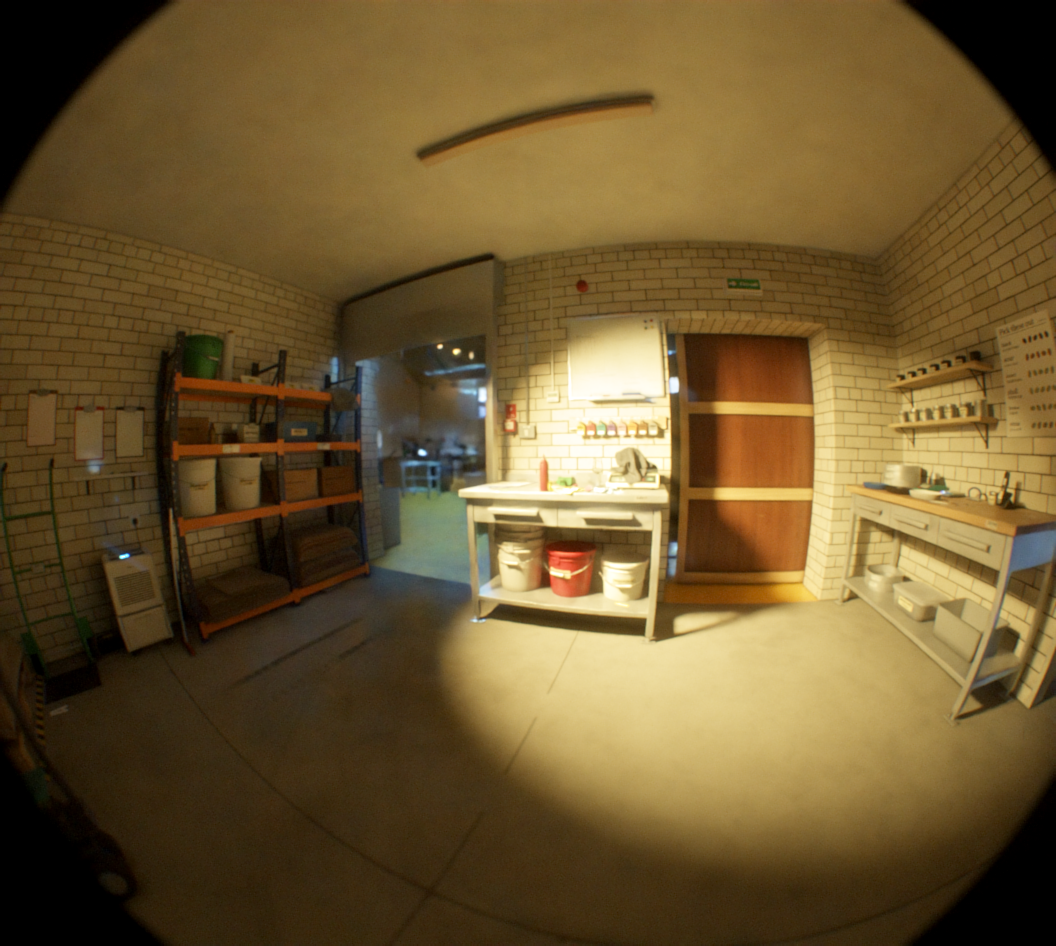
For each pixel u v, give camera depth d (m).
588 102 0.976
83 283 0.677
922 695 0.752
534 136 1.221
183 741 0.663
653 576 1.832
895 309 1.551
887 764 0.547
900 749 0.571
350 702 1.263
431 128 1.100
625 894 0.452
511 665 1.703
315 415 2.913
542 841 0.665
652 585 1.837
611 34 0.579
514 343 2.641
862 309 1.727
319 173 1.224
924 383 1.339
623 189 1.633
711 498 2.614
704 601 2.348
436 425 18.369
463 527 5.177
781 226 1.666
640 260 2.276
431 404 18.391
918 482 1.429
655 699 1.346
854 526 1.824
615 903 0.427
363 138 1.066
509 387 2.679
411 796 0.807
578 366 2.485
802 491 2.352
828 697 1.045
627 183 1.571
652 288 2.273
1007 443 0.673
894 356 1.668
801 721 0.968
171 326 1.442
